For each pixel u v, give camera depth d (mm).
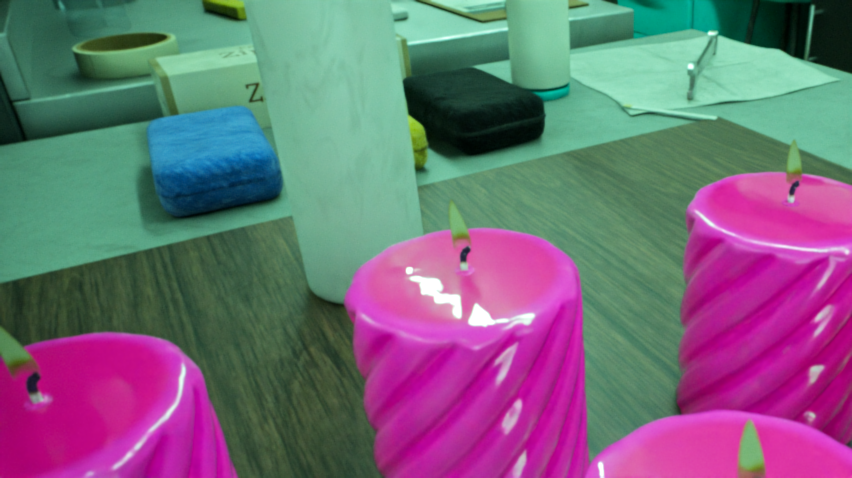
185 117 576
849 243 257
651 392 336
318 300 410
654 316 388
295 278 430
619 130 635
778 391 282
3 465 174
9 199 543
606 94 717
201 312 402
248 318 396
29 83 705
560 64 698
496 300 230
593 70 790
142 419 188
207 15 985
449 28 885
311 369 357
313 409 332
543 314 225
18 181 572
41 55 822
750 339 273
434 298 231
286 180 380
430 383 223
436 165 578
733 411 188
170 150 514
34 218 515
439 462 236
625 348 365
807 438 179
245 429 322
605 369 351
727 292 272
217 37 875
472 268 245
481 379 224
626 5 2960
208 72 620
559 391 243
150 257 456
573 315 237
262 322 392
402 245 262
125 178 572
